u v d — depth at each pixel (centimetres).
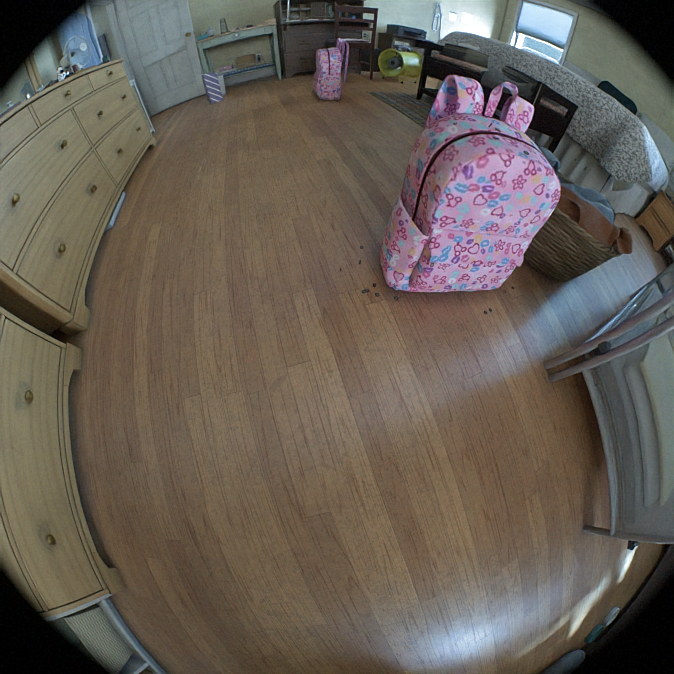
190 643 18.8
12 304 28.4
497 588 30.2
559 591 23.2
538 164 25.5
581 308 62.6
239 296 61.9
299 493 43.9
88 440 43.4
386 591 33.6
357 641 25.9
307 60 161.3
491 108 27.3
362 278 64.2
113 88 49.3
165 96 153.9
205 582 32.0
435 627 26.6
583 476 40.4
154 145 113.2
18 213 21.9
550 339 57.7
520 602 25.7
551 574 28.0
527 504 40.0
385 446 48.1
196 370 53.8
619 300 65.5
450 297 62.4
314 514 42.1
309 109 119.4
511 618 23.0
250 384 53.0
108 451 43.3
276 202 76.8
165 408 49.7
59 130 27.4
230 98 150.3
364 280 63.9
